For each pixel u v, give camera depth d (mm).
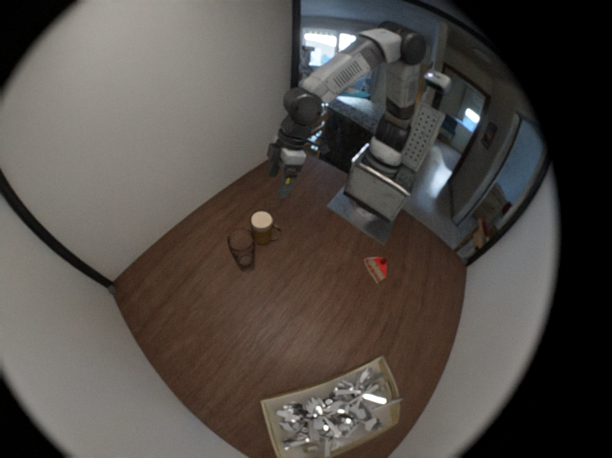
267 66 596
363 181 638
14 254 127
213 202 846
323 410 351
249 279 637
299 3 362
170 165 594
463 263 596
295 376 449
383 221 744
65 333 200
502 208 1219
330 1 1056
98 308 417
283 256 683
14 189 142
